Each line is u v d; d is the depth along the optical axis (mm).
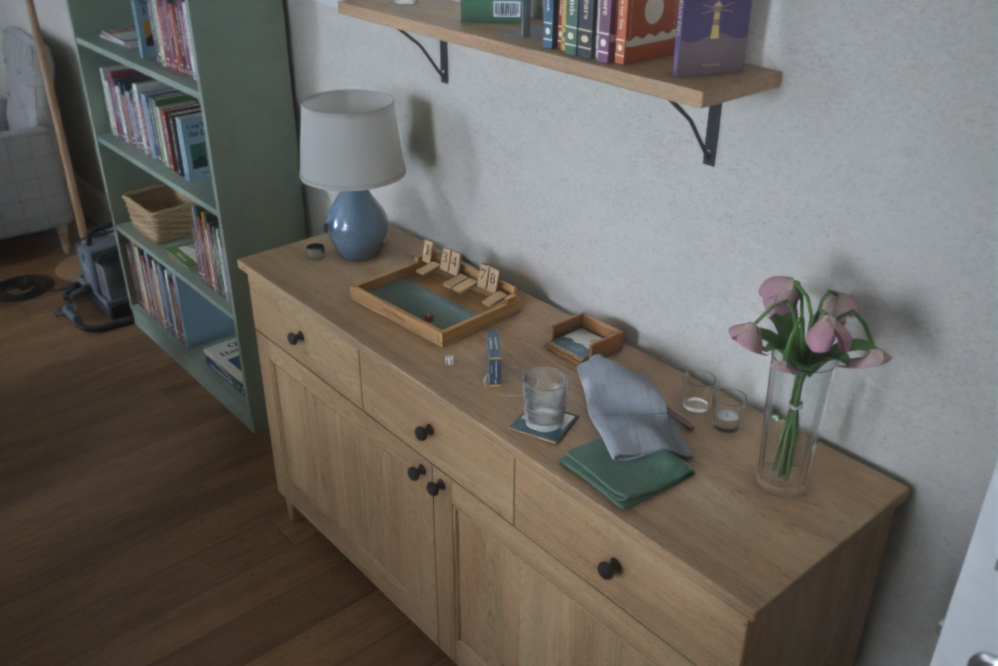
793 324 1382
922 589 1587
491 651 1965
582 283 2008
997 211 1292
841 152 1445
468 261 2309
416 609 2173
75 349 3541
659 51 1554
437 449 1850
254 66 2578
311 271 2230
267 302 2269
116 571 2502
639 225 1824
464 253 2311
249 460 2933
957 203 1332
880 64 1353
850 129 1421
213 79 2515
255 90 2606
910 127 1349
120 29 3181
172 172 2984
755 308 1670
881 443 1557
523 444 1617
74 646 2276
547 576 1687
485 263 2257
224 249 2737
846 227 1479
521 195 2071
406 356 1880
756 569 1349
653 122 1714
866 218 1448
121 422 3116
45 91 4025
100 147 3354
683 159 1688
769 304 1475
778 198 1559
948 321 1398
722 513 1457
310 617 2359
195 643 2285
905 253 1417
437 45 2130
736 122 1575
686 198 1711
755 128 1550
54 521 2679
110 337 3623
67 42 4150
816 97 1447
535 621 1785
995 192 1286
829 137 1452
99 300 3761
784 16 1445
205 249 2952
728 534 1415
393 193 2475
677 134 1680
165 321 3476
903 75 1332
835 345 1402
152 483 2831
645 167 1764
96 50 3048
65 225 4244
